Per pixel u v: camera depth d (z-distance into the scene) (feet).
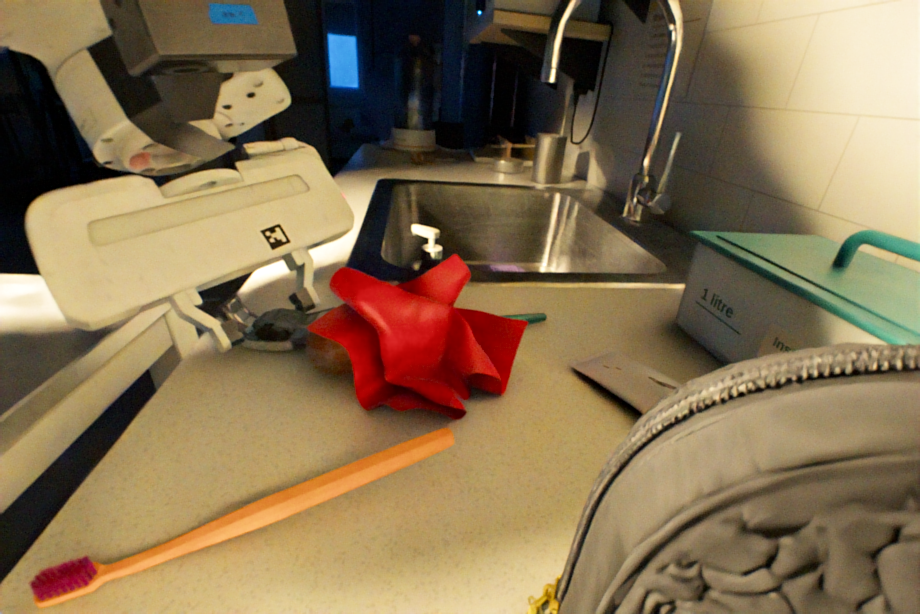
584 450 0.798
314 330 0.832
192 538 0.554
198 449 0.717
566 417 0.878
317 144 10.595
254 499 0.643
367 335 0.866
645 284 1.546
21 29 0.696
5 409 0.681
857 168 1.344
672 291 1.536
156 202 0.832
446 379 0.876
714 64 1.996
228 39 0.598
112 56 0.757
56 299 0.704
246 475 0.680
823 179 1.462
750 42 1.775
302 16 9.216
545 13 2.954
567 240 2.906
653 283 1.556
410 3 17.231
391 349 0.816
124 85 0.766
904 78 1.203
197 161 1.016
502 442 0.800
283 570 0.552
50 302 0.996
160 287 0.812
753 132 1.771
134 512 0.603
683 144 2.244
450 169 3.451
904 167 1.209
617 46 2.956
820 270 0.950
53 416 0.767
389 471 0.654
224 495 0.643
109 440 4.235
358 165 3.288
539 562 0.595
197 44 0.569
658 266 1.855
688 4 2.169
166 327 1.109
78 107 0.782
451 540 0.614
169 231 0.840
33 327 0.897
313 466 0.710
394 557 0.583
